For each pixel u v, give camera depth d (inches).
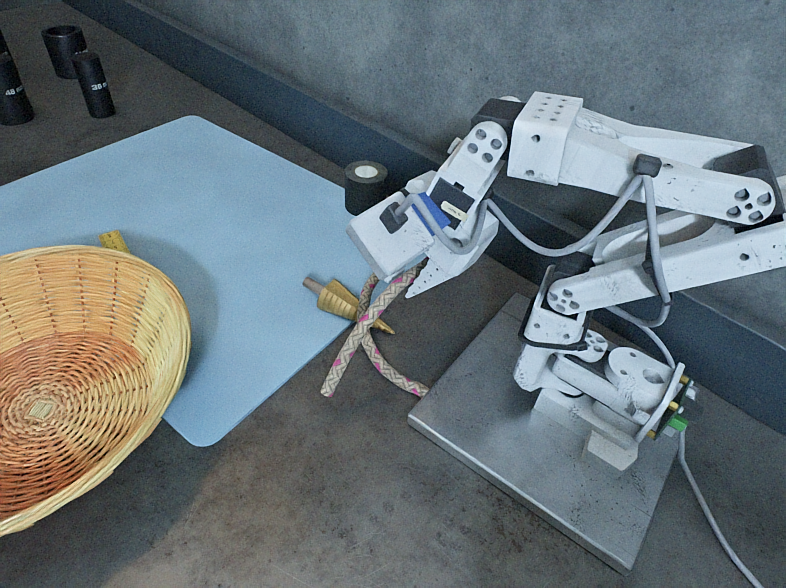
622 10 15.34
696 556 13.62
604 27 15.93
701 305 16.65
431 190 12.04
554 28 17.04
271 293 19.57
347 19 23.44
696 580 13.16
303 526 13.45
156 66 35.29
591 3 15.86
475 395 16.34
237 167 26.04
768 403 16.56
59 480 13.56
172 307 15.48
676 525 14.22
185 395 15.95
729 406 17.45
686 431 16.57
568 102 11.25
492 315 19.84
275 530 13.32
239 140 28.12
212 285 19.64
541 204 20.77
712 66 14.39
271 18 27.26
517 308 19.44
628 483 14.48
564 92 17.86
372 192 22.79
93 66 27.35
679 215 11.86
